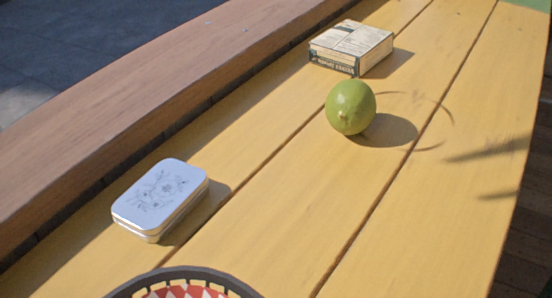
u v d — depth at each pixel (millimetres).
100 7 3997
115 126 457
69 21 3769
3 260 371
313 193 436
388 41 652
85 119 473
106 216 419
